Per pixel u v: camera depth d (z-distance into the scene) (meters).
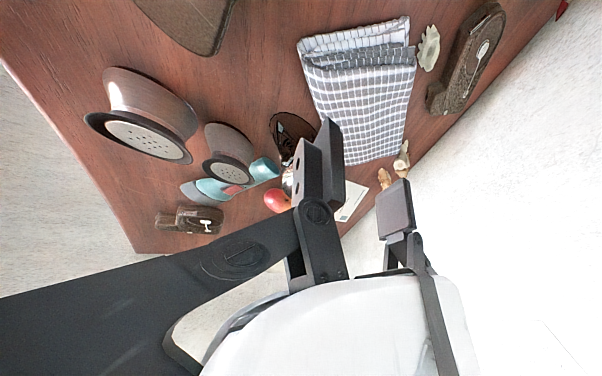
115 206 0.435
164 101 0.263
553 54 0.329
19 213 0.560
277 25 0.252
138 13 0.243
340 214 0.620
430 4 0.273
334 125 0.066
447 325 0.065
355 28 0.263
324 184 0.062
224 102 0.299
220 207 0.475
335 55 0.244
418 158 0.482
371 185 0.525
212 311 0.617
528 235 0.302
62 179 0.618
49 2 0.241
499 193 0.337
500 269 0.321
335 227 0.055
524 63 0.353
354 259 0.706
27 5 0.243
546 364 0.280
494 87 0.379
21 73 0.278
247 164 0.311
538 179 0.305
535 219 0.299
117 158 0.354
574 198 0.278
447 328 0.064
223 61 0.268
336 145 0.064
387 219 0.107
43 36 0.257
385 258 0.107
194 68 0.272
